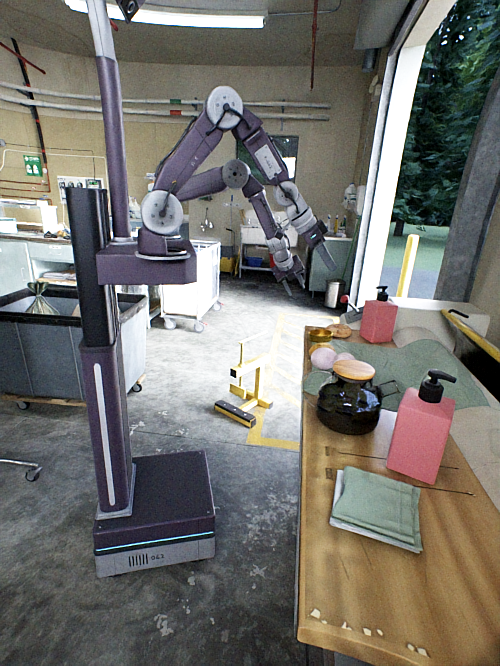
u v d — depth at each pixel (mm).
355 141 6147
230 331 3937
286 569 1441
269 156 951
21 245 3725
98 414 1183
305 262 6336
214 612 1282
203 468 1593
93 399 1161
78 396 2219
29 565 1423
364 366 737
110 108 983
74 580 1369
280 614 1288
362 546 490
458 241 1545
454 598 440
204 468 1593
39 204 3973
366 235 4307
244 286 5976
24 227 4321
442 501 573
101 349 1107
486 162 1437
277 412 2485
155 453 2037
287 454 2085
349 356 908
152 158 6688
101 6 929
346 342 1196
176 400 2565
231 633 1229
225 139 6414
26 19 5627
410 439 599
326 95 5981
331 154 6263
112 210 1080
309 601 420
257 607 1304
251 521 1645
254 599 1328
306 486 587
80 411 2384
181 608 1289
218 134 898
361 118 6022
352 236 5445
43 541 1508
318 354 946
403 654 387
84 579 1371
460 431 732
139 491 1454
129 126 6557
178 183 907
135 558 1345
